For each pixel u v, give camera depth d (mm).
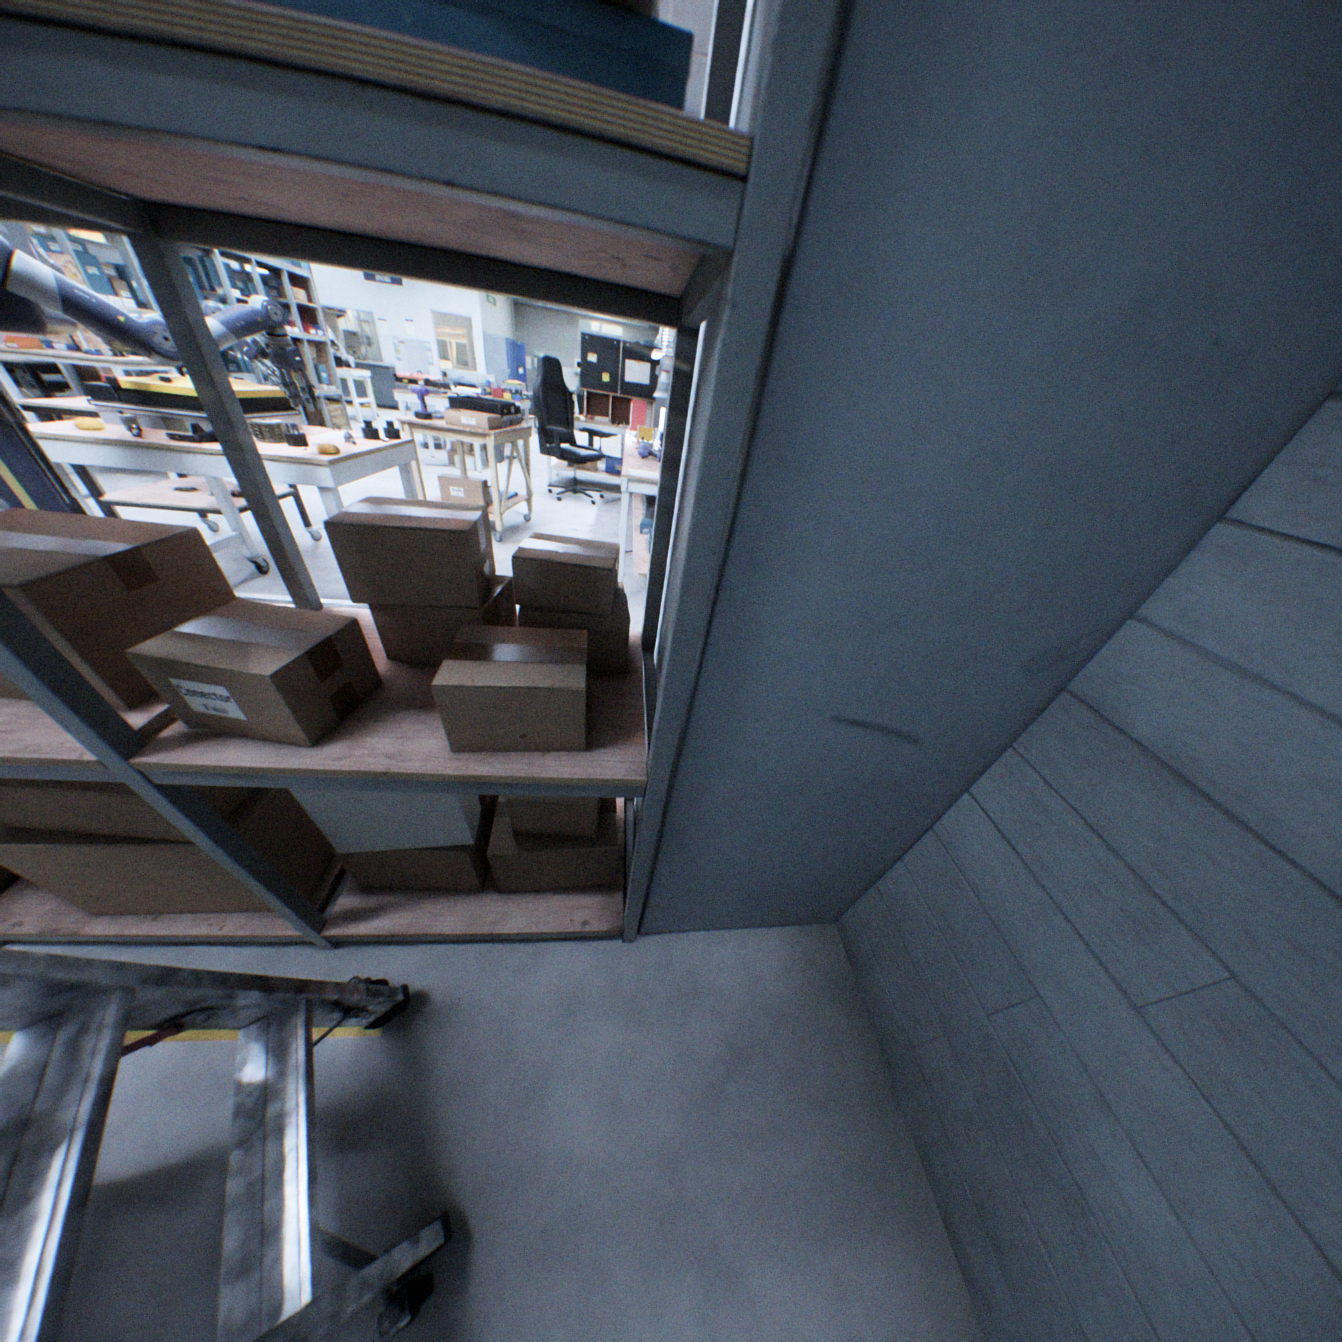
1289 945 356
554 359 3911
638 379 4591
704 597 408
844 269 269
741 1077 842
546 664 559
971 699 579
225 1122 660
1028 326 298
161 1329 493
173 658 449
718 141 214
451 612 648
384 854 838
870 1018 960
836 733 596
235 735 527
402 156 206
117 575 496
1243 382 333
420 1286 537
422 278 505
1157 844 465
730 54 406
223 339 1012
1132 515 411
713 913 1000
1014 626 497
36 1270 275
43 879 679
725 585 423
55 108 177
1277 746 374
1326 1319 303
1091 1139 497
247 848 654
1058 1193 527
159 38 169
